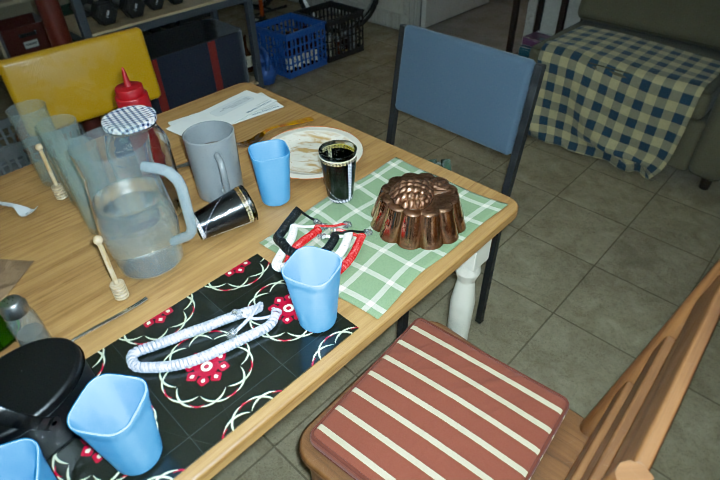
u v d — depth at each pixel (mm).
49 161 1020
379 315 686
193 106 1196
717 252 1857
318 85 3074
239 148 1039
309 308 623
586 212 2059
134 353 629
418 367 921
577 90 2269
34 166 1007
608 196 2140
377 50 3506
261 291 724
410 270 749
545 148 2452
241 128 1105
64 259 789
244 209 805
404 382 897
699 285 604
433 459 788
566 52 2247
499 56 1182
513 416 842
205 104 1203
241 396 593
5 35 3163
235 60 2809
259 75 2944
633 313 1643
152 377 616
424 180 801
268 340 656
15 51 3242
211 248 801
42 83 1282
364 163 984
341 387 1459
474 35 3704
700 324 493
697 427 1332
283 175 840
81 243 818
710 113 1979
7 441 493
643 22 2332
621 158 2241
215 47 2683
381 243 799
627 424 562
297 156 999
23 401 516
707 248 1875
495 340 1575
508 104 1207
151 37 2764
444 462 784
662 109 2058
